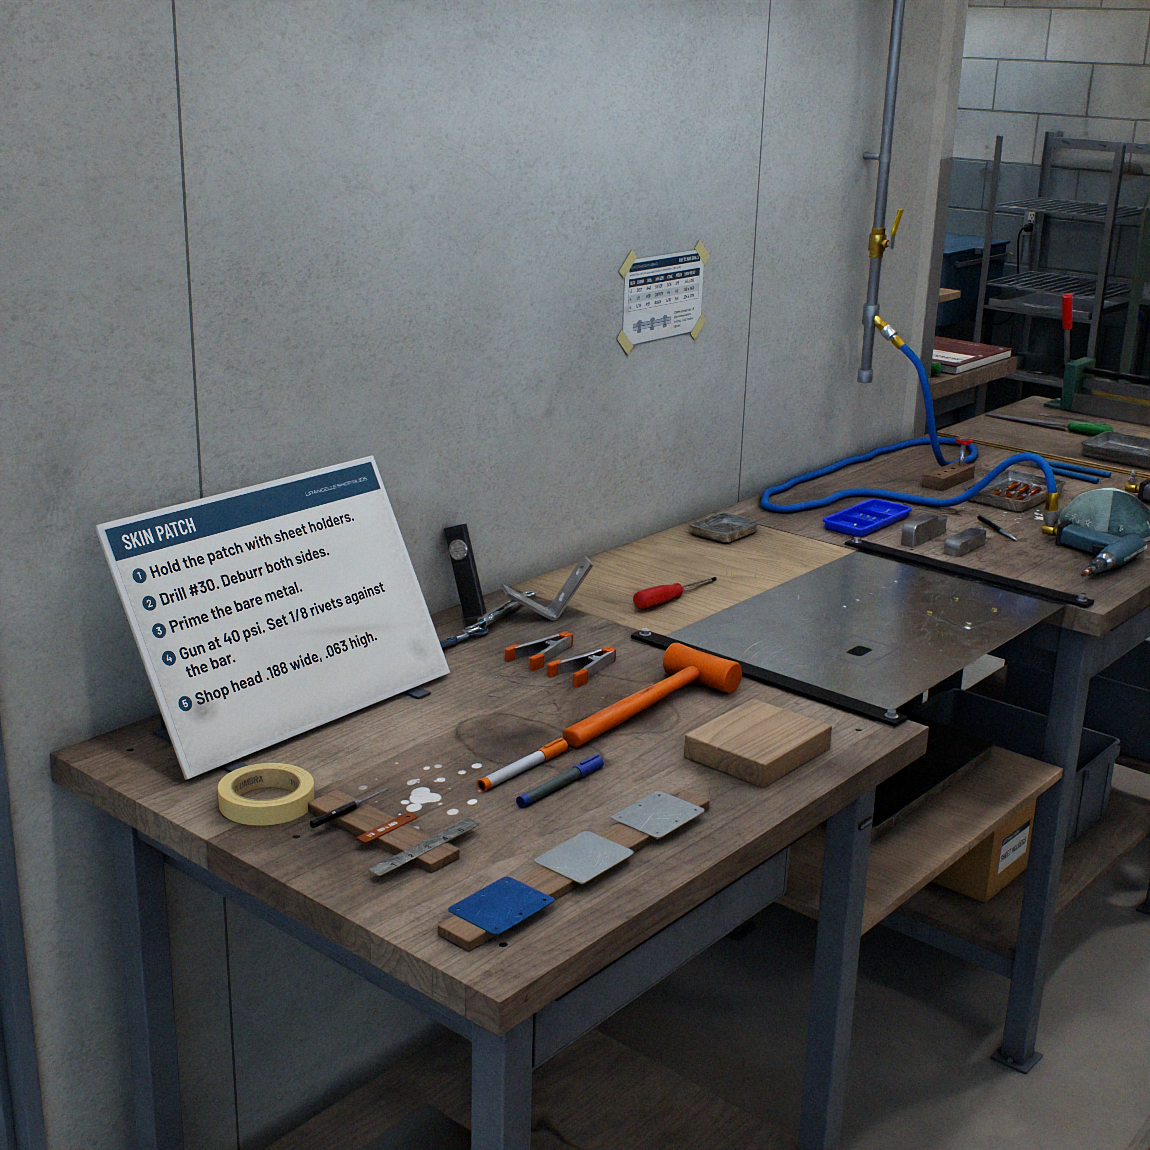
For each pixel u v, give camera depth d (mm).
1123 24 6067
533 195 2321
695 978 3041
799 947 3152
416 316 2197
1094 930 3238
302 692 1965
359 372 2140
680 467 2781
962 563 2654
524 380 2405
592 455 2579
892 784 2523
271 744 1916
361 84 2023
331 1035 2427
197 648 1876
